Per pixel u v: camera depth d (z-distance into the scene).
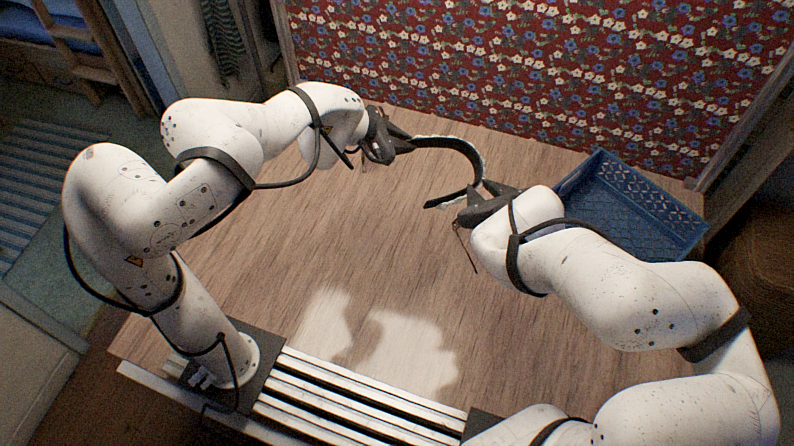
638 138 1.257
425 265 1.183
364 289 1.151
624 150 1.307
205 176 0.522
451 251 1.203
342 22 1.314
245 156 0.552
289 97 0.692
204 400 1.012
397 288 1.150
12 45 2.541
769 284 1.345
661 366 1.019
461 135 1.426
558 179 1.323
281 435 0.970
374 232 1.241
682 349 0.452
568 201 1.280
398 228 1.246
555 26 1.096
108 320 1.902
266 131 0.646
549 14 1.077
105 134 2.511
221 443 1.629
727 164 1.271
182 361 1.018
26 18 2.524
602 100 1.208
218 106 0.591
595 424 0.392
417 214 1.269
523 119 1.359
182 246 1.234
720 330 0.410
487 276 1.161
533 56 1.183
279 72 2.387
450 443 0.913
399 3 1.201
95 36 2.114
